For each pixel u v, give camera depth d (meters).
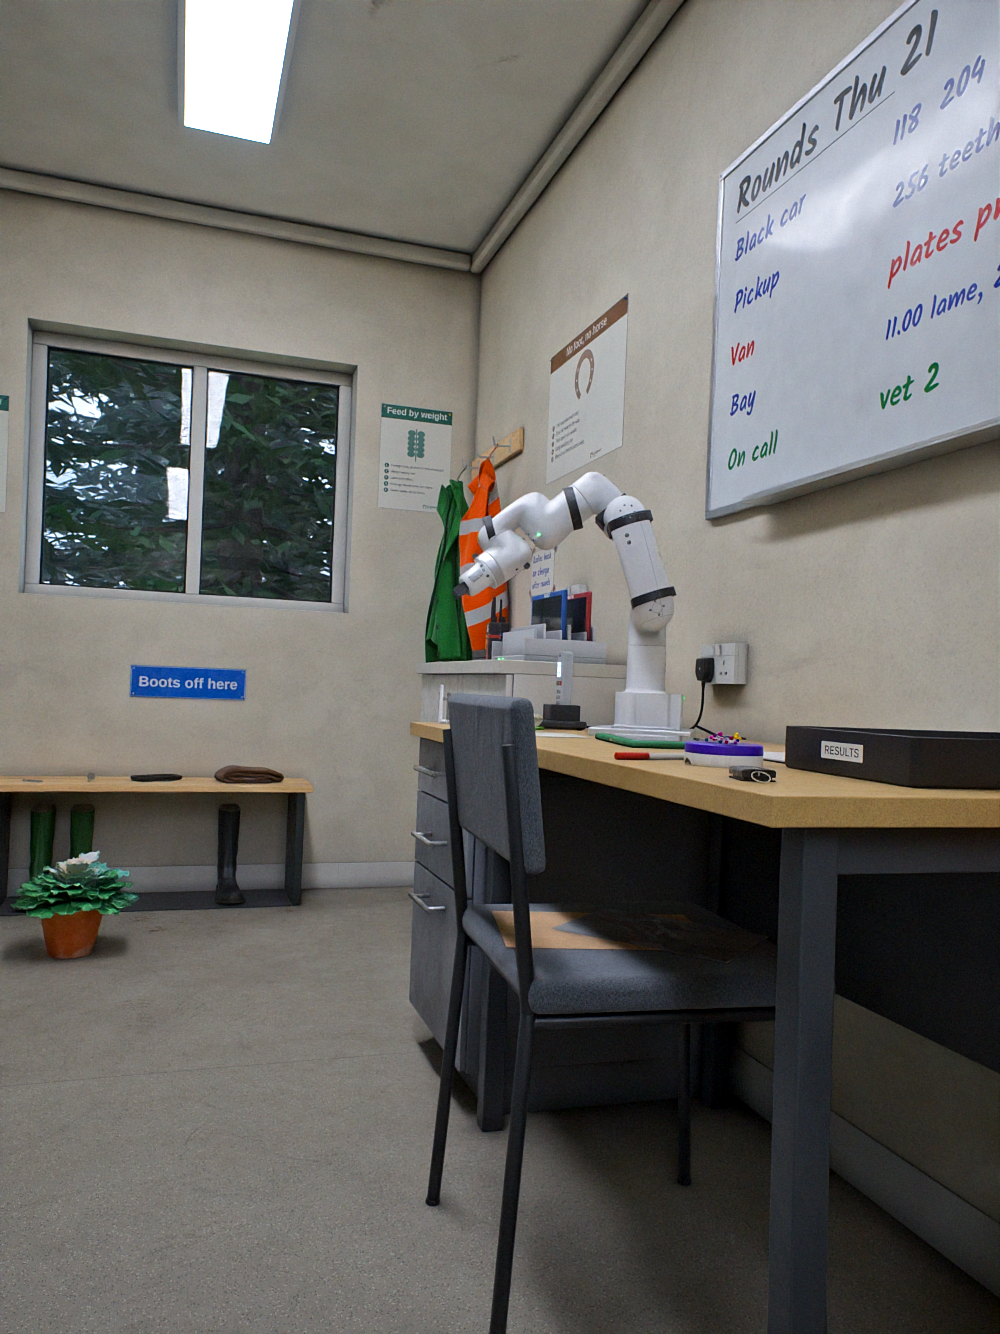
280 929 3.313
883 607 1.715
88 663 3.724
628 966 1.298
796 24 2.050
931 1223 1.560
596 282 2.987
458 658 3.934
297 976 2.799
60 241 3.691
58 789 3.414
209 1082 2.055
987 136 1.530
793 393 1.974
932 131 1.642
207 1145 1.783
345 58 2.881
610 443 2.835
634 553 1.971
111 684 3.749
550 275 3.372
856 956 1.634
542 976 1.237
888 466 1.685
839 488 1.843
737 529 2.172
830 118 1.904
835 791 0.994
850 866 0.984
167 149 3.417
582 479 2.086
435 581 3.993
